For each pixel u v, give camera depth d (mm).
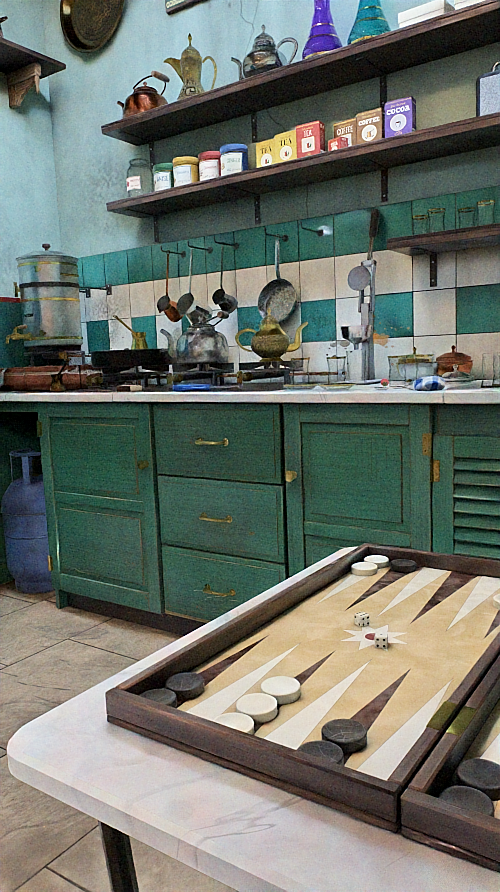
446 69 2143
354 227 2374
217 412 2079
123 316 3056
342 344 2456
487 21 1912
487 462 1640
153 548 2309
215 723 441
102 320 3139
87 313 3184
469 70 2105
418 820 357
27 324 2821
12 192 3012
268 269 2594
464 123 1933
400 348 2336
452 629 617
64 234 3220
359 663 557
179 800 402
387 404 1759
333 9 2328
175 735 453
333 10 2328
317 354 2522
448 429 1700
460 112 2136
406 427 1747
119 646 2309
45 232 3167
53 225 3203
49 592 2888
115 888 497
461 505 1688
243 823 380
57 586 2631
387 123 2102
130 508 2348
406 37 1994
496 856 335
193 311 2629
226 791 409
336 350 2477
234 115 2571
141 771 432
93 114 3017
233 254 2676
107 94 2955
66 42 3053
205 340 2317
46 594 2864
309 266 2494
